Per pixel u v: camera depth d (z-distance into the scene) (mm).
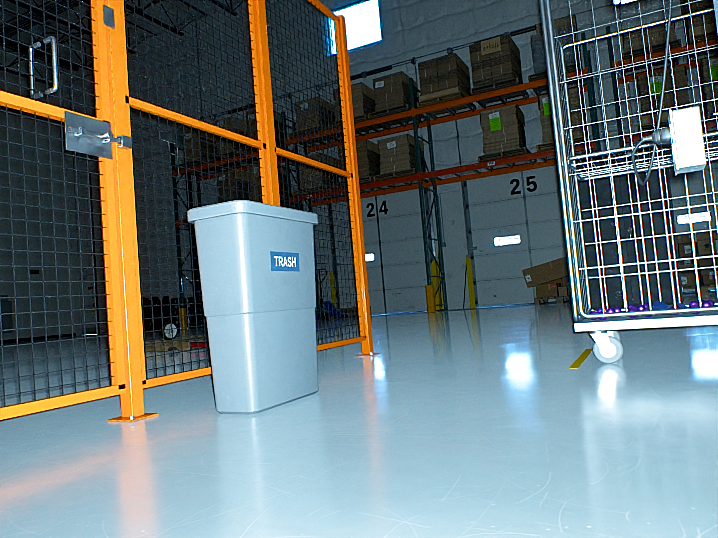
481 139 13992
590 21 12915
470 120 14109
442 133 14424
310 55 16214
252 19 3170
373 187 13651
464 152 14163
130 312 2202
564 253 13099
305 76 16290
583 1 12983
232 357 2101
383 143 13658
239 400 2089
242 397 2083
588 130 12866
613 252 5974
